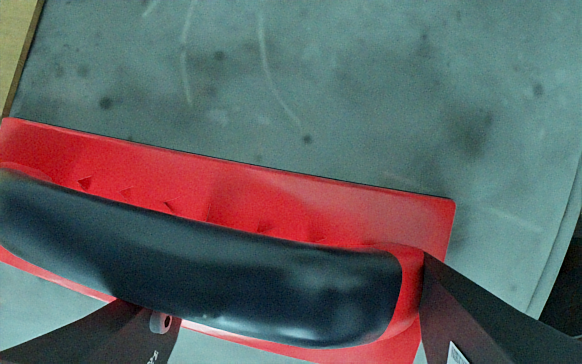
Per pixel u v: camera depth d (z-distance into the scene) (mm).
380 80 111
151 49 146
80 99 155
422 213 91
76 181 138
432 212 90
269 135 123
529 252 79
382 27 112
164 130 139
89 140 139
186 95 138
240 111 129
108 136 142
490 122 92
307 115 119
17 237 104
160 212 94
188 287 82
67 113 156
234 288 78
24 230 103
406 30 109
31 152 148
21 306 149
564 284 141
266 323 74
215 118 132
